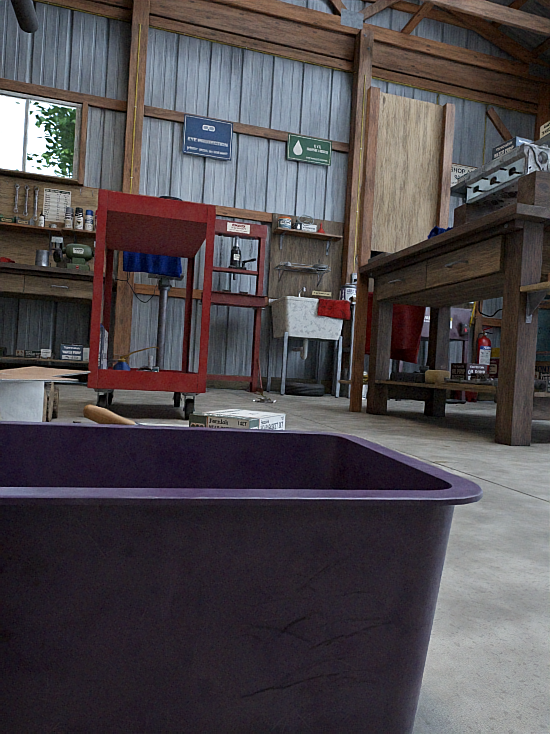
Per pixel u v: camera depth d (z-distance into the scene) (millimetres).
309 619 274
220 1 4757
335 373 4941
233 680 269
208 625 263
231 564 262
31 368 1186
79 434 468
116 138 4600
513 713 360
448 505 289
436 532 286
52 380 908
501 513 904
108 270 2656
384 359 2946
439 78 5411
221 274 4875
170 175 4746
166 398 3263
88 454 469
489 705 368
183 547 257
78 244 4068
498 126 5617
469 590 566
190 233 2230
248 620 267
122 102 4571
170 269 2797
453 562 649
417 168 3178
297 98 5041
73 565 247
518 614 515
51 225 4301
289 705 277
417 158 3177
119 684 257
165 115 4672
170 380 2029
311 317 4482
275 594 269
